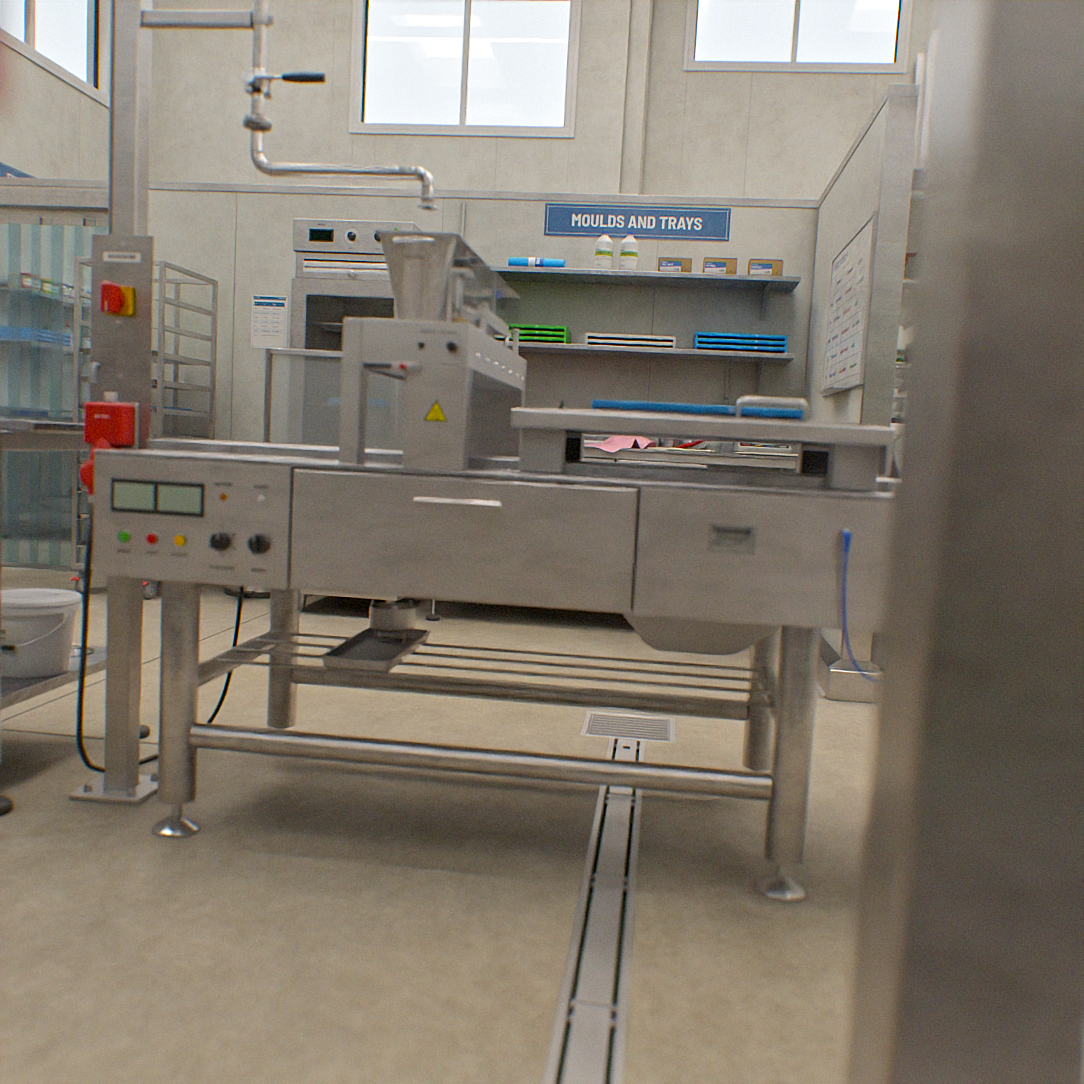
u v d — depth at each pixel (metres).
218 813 2.366
